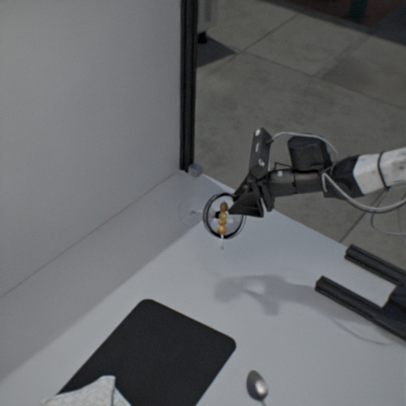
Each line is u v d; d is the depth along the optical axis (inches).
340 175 51.17
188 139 70.55
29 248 59.72
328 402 52.25
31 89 51.68
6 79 49.31
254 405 51.88
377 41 159.83
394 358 55.57
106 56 56.76
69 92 55.12
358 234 108.62
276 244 65.47
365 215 112.19
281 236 66.35
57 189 59.24
